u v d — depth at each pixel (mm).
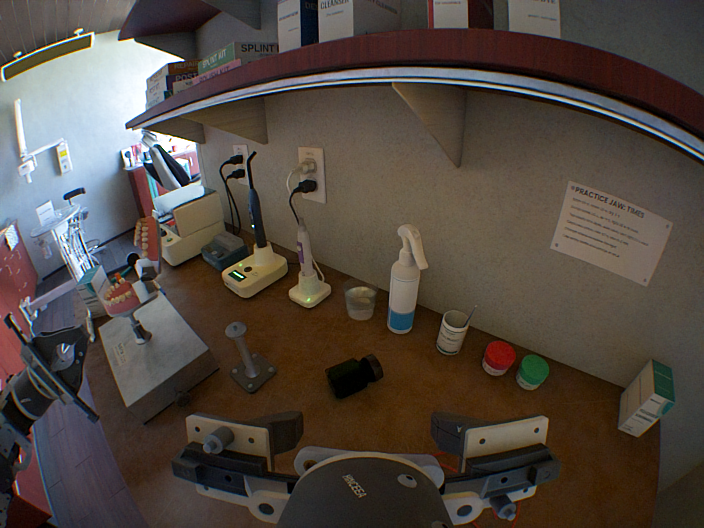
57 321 1570
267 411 349
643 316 262
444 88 254
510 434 99
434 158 390
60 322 1567
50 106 1541
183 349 373
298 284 567
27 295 1489
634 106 72
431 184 413
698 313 185
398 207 470
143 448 268
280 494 79
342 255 611
